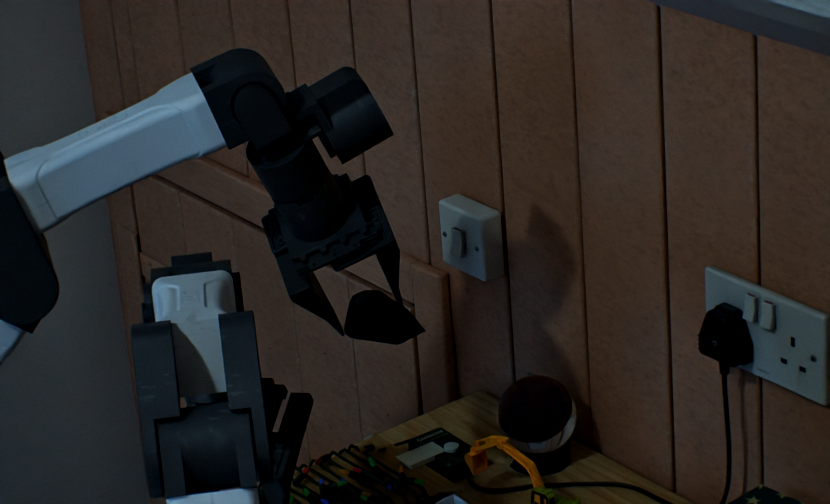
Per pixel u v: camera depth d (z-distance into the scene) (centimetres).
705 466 225.5
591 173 225.6
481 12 232.1
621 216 223.9
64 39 302.8
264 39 267.4
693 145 212.2
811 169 200.5
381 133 203.8
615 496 229.7
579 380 238.0
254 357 169.1
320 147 264.9
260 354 288.7
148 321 191.9
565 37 222.5
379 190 257.6
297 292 209.4
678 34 209.2
